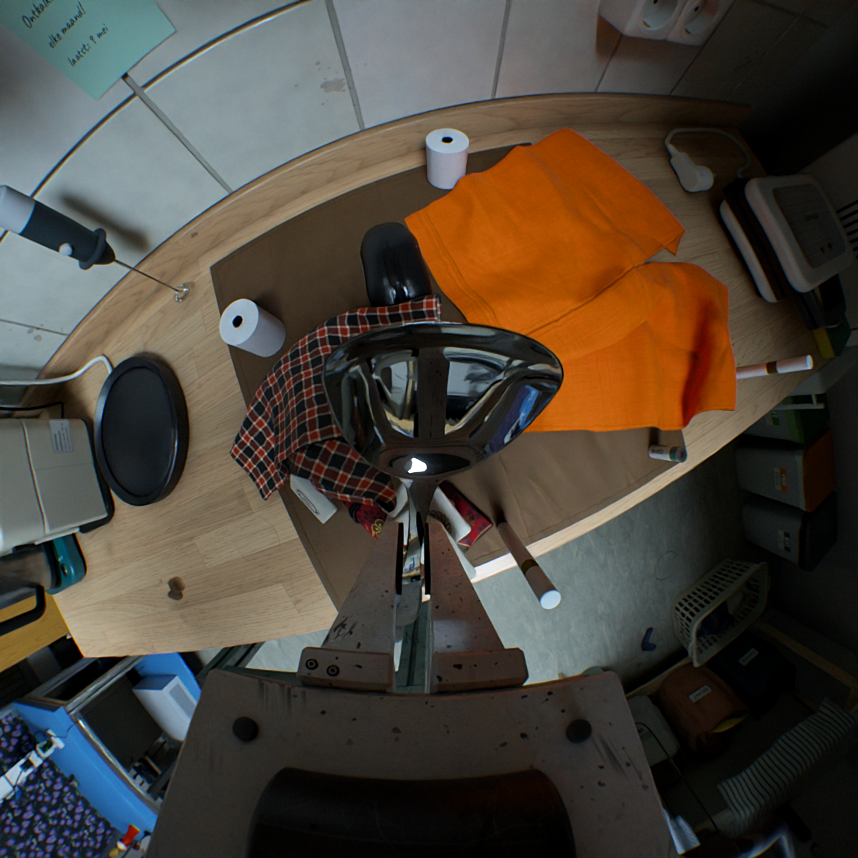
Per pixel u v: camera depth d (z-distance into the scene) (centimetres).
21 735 39.9
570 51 16.1
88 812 41.6
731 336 27.6
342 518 30.5
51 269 17.0
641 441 28.8
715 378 23.7
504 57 17.0
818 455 67.2
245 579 31.5
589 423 28.8
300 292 29.9
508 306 26.9
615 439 29.0
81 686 101.7
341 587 30.8
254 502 31.0
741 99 18.9
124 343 31.3
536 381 8.1
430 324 5.9
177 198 21.0
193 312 30.6
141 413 29.8
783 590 104.4
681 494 115.6
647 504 116.7
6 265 12.6
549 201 26.8
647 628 118.5
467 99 22.4
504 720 5.4
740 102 19.5
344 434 9.1
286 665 127.5
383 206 29.1
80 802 42.0
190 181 20.0
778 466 83.9
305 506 30.6
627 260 25.7
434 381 8.7
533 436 29.4
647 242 27.5
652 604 118.0
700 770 64.4
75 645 111.5
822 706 37.7
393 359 7.9
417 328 6.2
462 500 28.8
